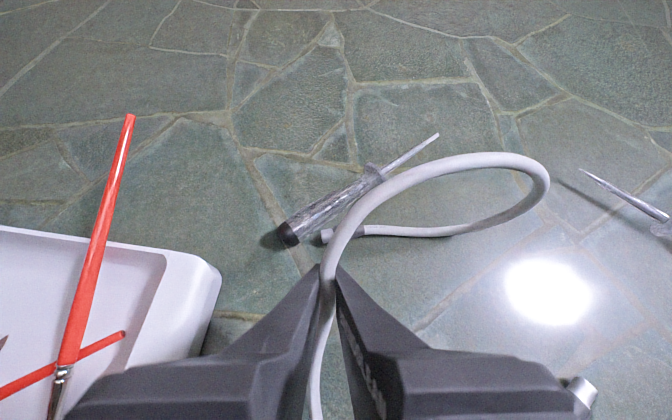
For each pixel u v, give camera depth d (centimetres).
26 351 15.7
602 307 18.4
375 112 25.2
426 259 19.4
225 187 21.2
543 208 21.5
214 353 16.4
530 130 24.9
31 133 22.8
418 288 18.5
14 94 24.5
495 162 11.3
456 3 33.2
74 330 14.3
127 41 28.1
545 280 19.0
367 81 26.9
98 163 21.7
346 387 15.9
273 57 27.9
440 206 21.2
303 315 8.3
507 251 19.8
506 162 11.4
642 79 28.5
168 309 14.8
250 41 28.8
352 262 19.1
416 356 5.1
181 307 15.1
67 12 29.8
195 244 19.2
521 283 18.9
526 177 22.7
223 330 16.9
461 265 19.3
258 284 18.2
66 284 17.4
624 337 17.6
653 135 25.2
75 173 21.3
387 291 18.3
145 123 23.6
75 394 15.0
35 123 23.2
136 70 26.4
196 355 15.9
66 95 24.7
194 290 15.7
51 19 29.2
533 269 19.3
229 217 20.2
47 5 30.2
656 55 30.3
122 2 30.9
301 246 19.4
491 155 11.3
